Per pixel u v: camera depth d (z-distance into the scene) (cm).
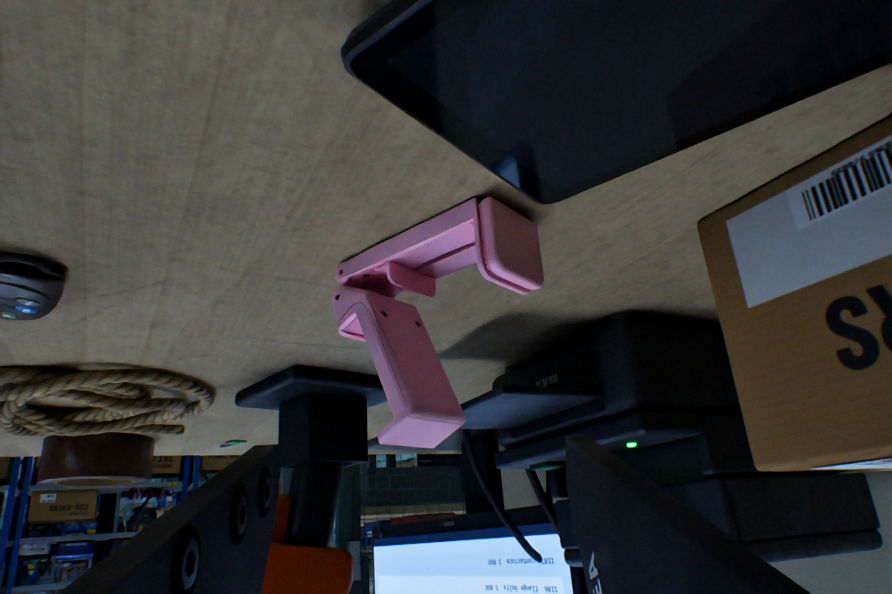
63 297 34.0
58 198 24.9
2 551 407.8
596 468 10.0
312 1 16.8
